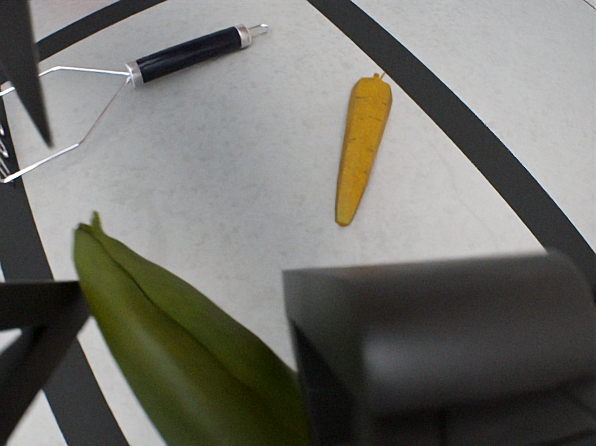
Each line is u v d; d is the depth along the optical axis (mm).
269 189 311
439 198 310
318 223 300
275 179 315
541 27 411
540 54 389
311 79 359
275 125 337
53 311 90
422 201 309
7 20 60
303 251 291
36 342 82
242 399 79
